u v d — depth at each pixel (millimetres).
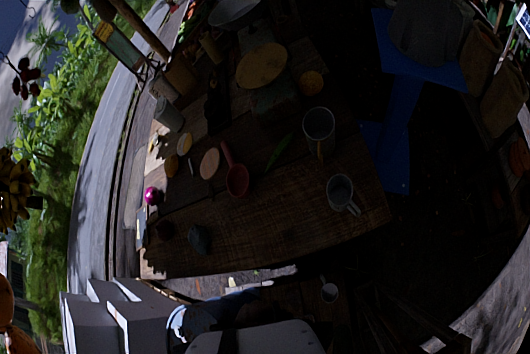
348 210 343
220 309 513
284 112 442
